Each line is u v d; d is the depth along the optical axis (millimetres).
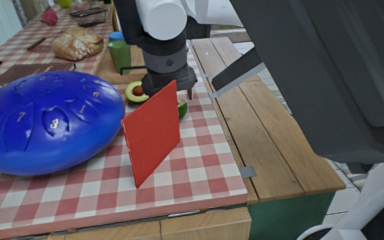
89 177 534
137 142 465
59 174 543
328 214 1308
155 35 409
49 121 459
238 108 1283
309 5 84
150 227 481
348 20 78
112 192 502
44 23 1493
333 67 87
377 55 76
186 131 652
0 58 1072
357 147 92
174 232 473
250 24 102
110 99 548
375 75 79
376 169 449
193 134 641
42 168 461
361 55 79
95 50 1070
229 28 3875
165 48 458
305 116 102
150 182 520
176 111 563
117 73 919
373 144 88
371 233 480
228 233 502
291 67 97
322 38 86
